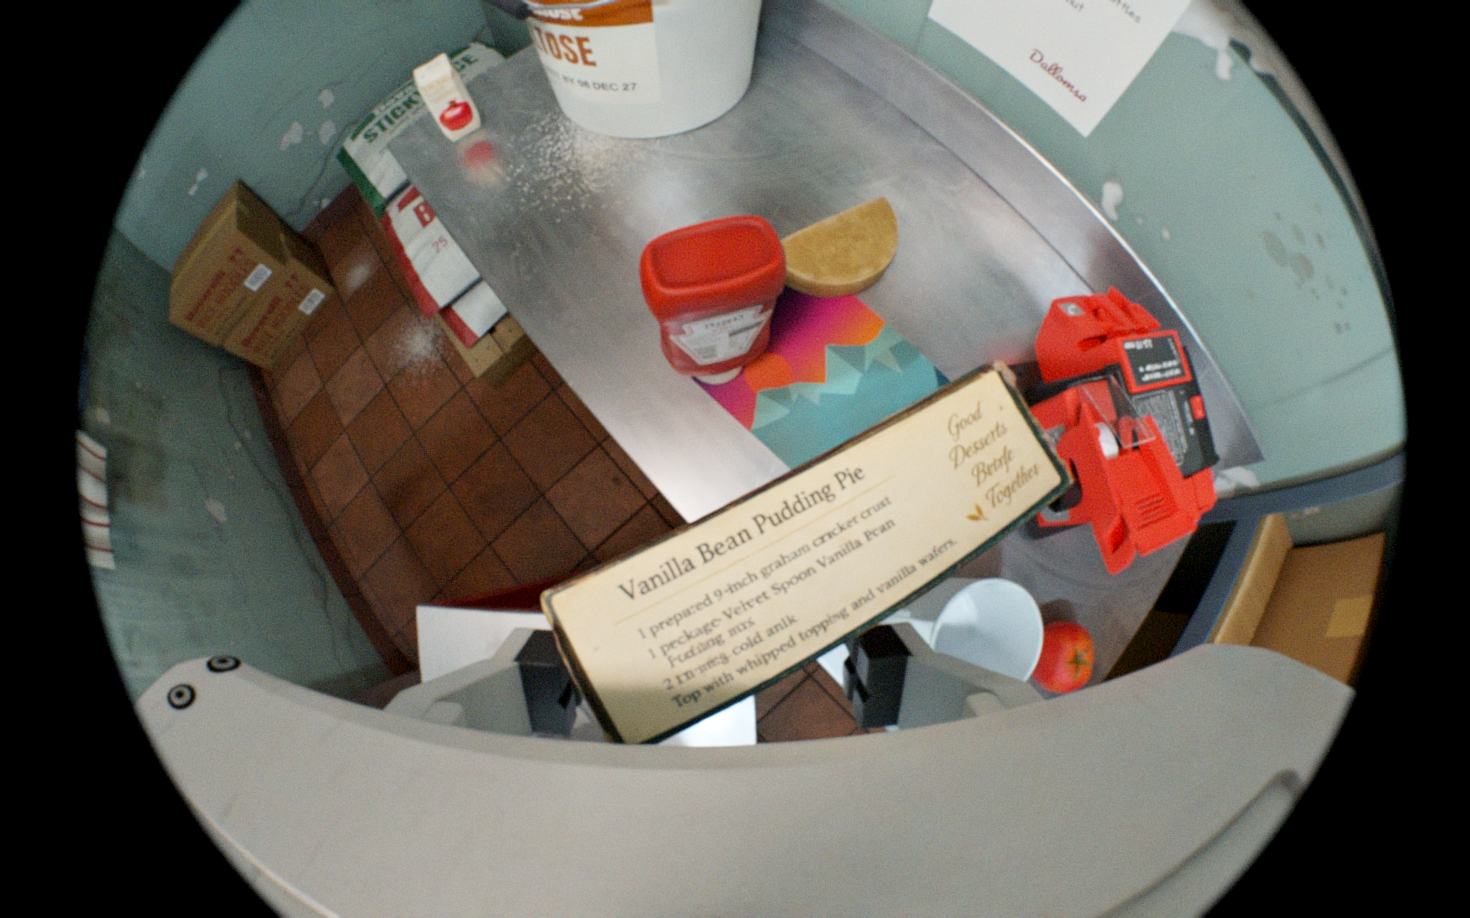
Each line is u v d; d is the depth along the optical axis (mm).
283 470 1139
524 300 426
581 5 269
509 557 1218
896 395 419
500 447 1275
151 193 508
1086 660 329
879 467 93
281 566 897
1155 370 309
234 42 439
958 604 380
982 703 69
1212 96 207
